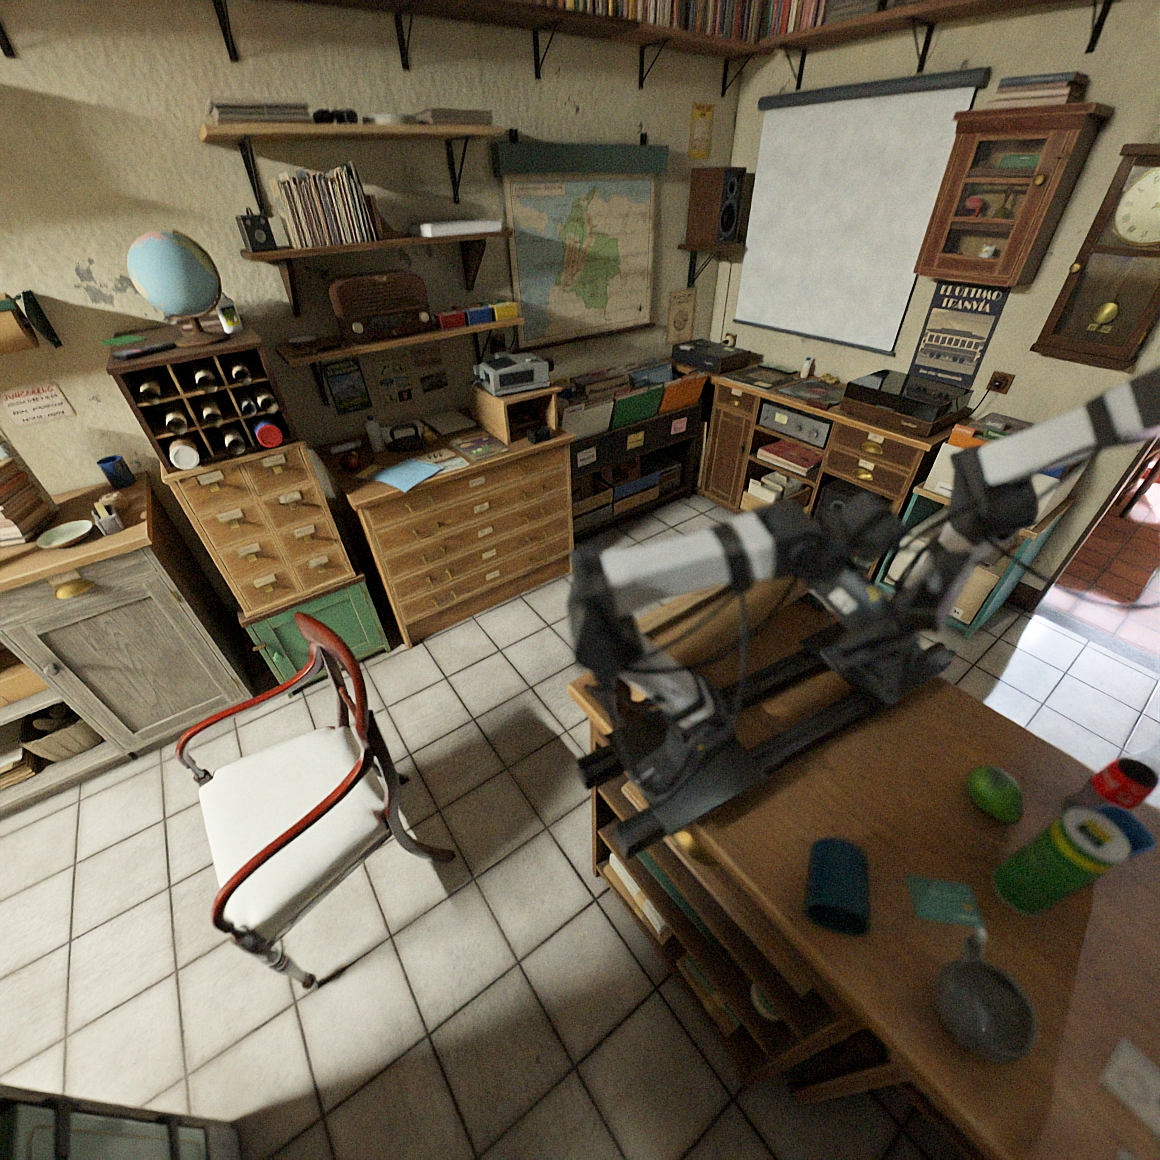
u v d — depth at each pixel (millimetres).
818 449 2599
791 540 518
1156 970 600
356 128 1627
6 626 1473
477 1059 1247
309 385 2163
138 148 1523
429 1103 1183
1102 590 2598
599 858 1505
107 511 1619
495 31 1901
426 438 2238
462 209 2163
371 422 2152
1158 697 2047
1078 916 654
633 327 2970
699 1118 1151
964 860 719
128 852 1669
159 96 1491
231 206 1725
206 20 1465
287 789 1326
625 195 2541
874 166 2261
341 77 1717
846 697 909
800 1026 856
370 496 1901
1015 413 2226
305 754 1413
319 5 1581
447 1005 1337
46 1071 1220
